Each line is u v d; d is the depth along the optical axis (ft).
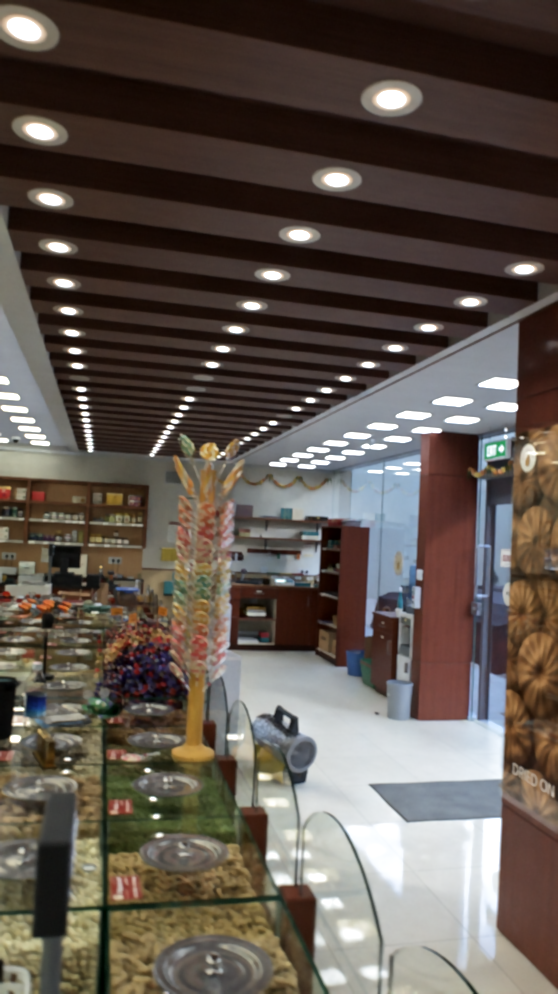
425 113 5.418
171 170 7.114
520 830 9.539
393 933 9.701
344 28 4.833
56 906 2.845
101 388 16.936
